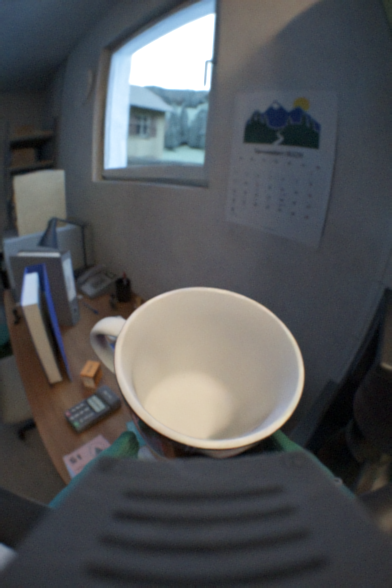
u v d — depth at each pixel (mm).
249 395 155
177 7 526
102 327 133
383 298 308
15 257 829
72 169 1597
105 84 1077
